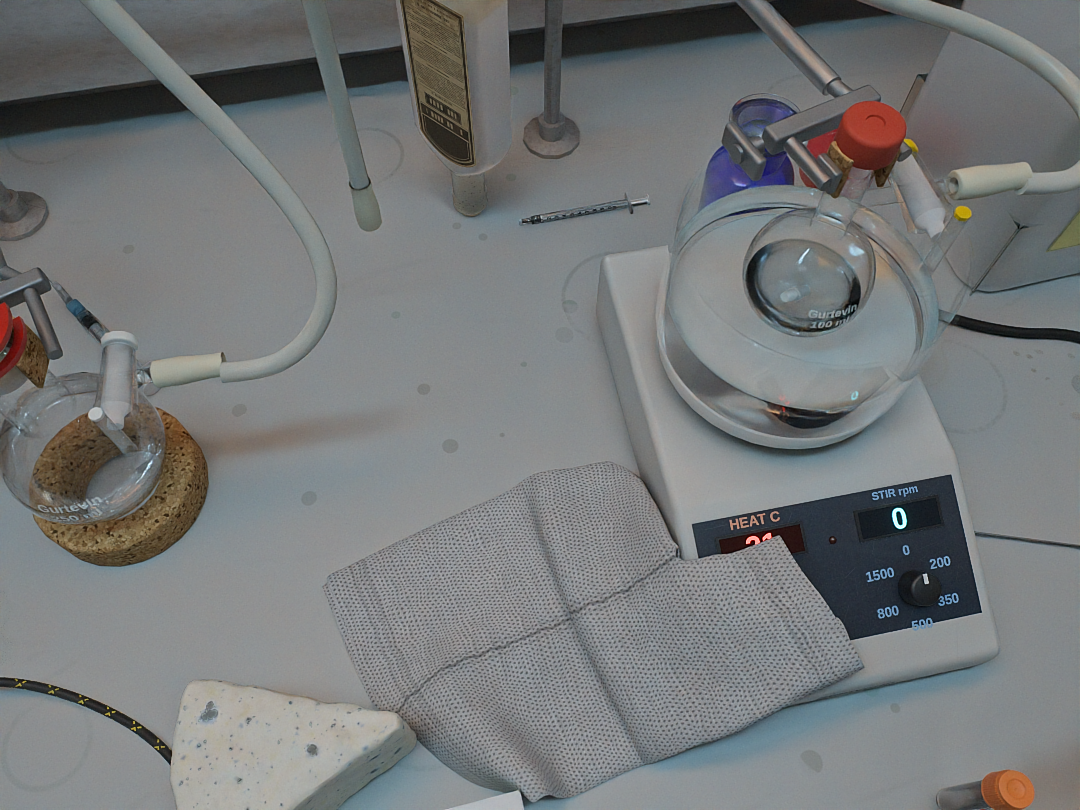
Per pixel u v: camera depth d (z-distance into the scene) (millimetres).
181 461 521
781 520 463
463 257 625
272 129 682
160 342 592
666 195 652
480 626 492
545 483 519
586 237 634
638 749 465
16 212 627
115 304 606
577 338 594
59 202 648
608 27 737
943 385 577
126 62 619
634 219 641
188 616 506
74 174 661
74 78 622
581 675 485
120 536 499
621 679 462
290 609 508
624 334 513
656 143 676
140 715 480
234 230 636
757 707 434
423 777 466
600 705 479
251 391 574
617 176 660
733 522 461
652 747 454
